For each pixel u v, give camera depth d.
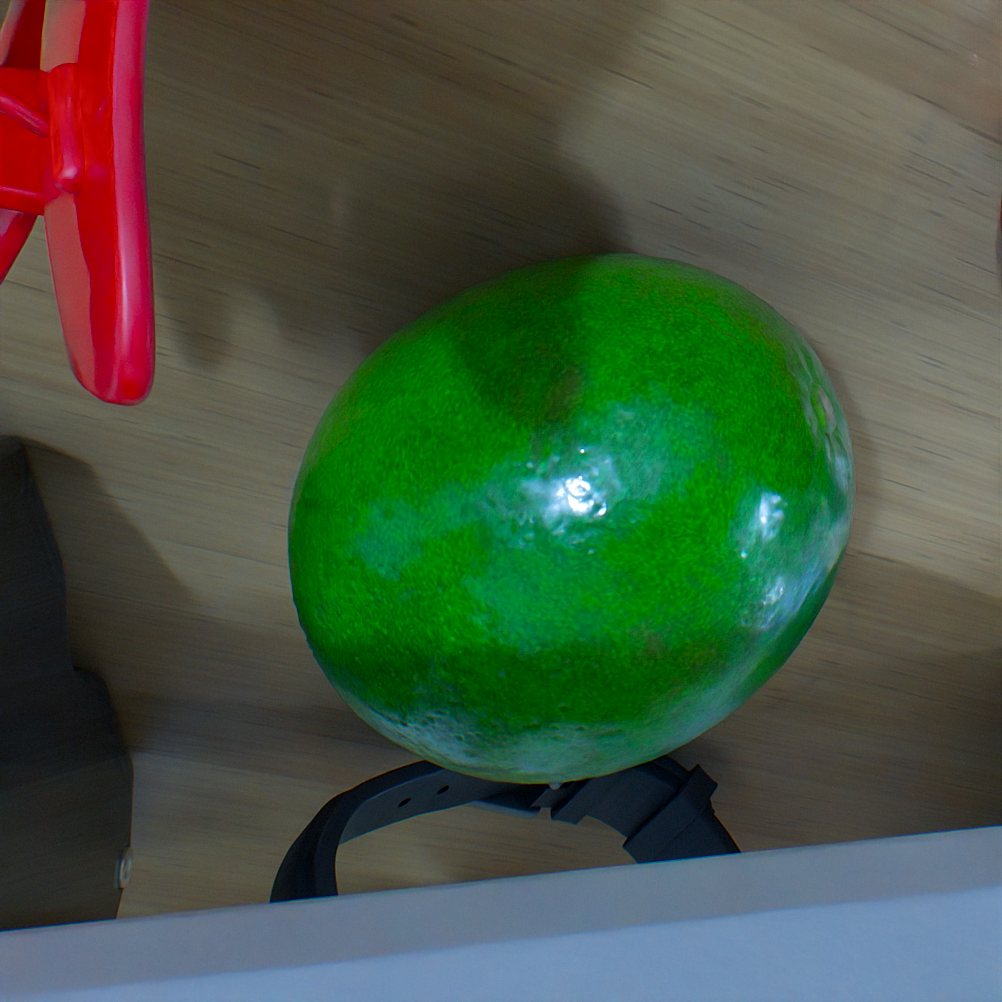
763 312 0.142
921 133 0.157
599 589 0.121
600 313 0.133
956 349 0.182
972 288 0.175
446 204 0.156
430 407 0.129
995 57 0.152
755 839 0.265
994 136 0.159
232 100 0.144
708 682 0.128
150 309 0.056
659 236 0.163
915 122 0.156
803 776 0.251
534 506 0.122
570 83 0.147
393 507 0.126
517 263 0.163
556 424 0.124
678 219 0.161
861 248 0.168
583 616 0.121
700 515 0.123
